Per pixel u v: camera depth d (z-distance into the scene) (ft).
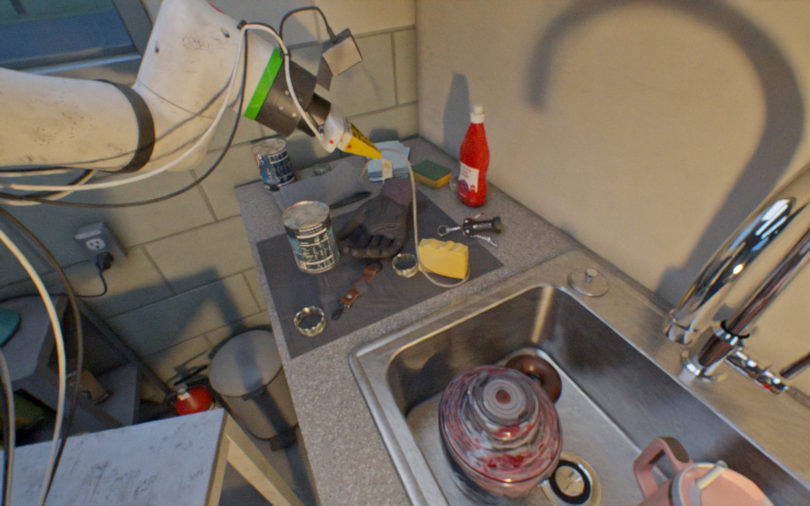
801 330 1.443
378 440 1.482
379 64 3.261
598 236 2.188
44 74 2.299
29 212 2.702
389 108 3.546
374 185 3.096
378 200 2.532
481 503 1.751
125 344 3.693
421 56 3.292
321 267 2.264
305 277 2.264
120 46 2.607
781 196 0.768
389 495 1.330
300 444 4.341
